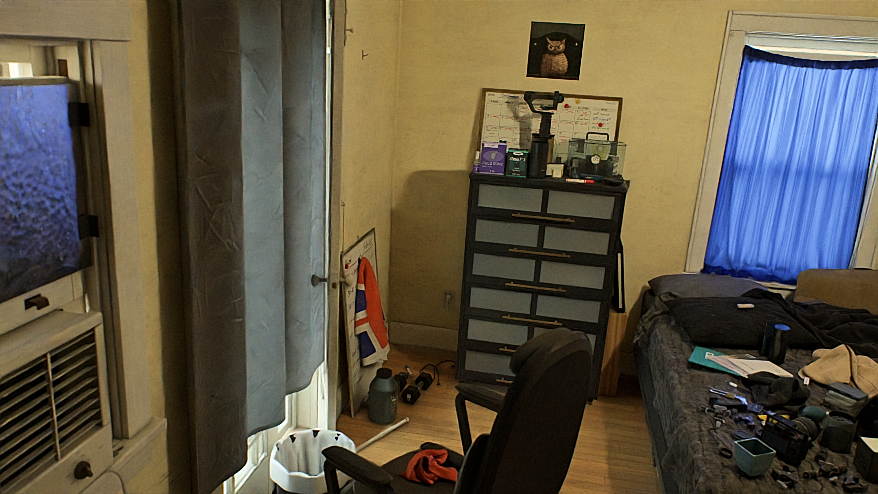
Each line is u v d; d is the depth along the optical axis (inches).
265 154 83.65
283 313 91.88
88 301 62.00
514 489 67.15
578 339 66.14
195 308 71.83
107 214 59.97
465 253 143.51
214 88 70.58
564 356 64.28
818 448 90.83
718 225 149.82
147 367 67.89
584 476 122.39
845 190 145.16
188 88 67.45
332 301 101.16
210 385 77.38
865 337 120.16
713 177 148.22
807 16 136.49
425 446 91.73
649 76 145.81
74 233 58.06
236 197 75.57
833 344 119.61
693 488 86.62
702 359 113.53
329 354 103.49
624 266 157.64
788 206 146.71
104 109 57.38
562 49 147.57
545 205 137.52
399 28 152.69
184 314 74.74
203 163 71.29
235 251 76.92
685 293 138.61
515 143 152.68
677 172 149.95
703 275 145.92
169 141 68.68
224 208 74.51
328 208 104.31
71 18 52.22
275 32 80.89
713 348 121.81
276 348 91.69
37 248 54.07
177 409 76.03
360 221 139.45
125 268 62.58
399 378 147.80
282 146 86.29
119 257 61.53
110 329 62.91
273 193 85.71
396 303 170.85
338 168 95.72
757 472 82.93
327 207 111.20
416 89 155.80
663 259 155.53
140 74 62.86
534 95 144.93
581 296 141.12
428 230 164.20
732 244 153.06
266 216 85.82
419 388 147.06
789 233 149.50
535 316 144.15
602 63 146.88
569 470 123.91
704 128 146.51
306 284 101.12
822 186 146.65
